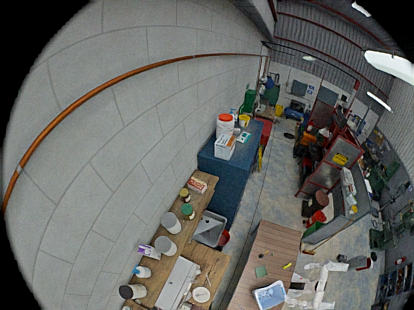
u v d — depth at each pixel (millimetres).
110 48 196
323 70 3424
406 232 1020
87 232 357
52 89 95
